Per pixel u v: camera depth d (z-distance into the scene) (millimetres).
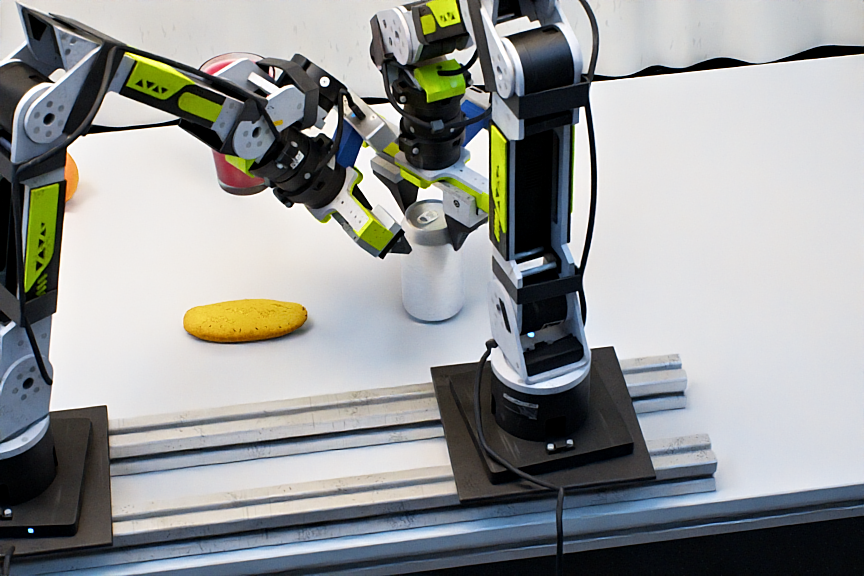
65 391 2117
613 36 2495
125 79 1777
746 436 2041
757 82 2514
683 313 2187
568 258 1882
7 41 2383
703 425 2055
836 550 2873
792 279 2225
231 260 2275
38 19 1720
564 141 1813
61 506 1905
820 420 2056
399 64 2012
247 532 1936
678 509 1975
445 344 2158
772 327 2166
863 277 2225
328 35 2438
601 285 2226
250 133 1914
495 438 1960
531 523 1959
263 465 2027
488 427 1972
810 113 2461
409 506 1937
